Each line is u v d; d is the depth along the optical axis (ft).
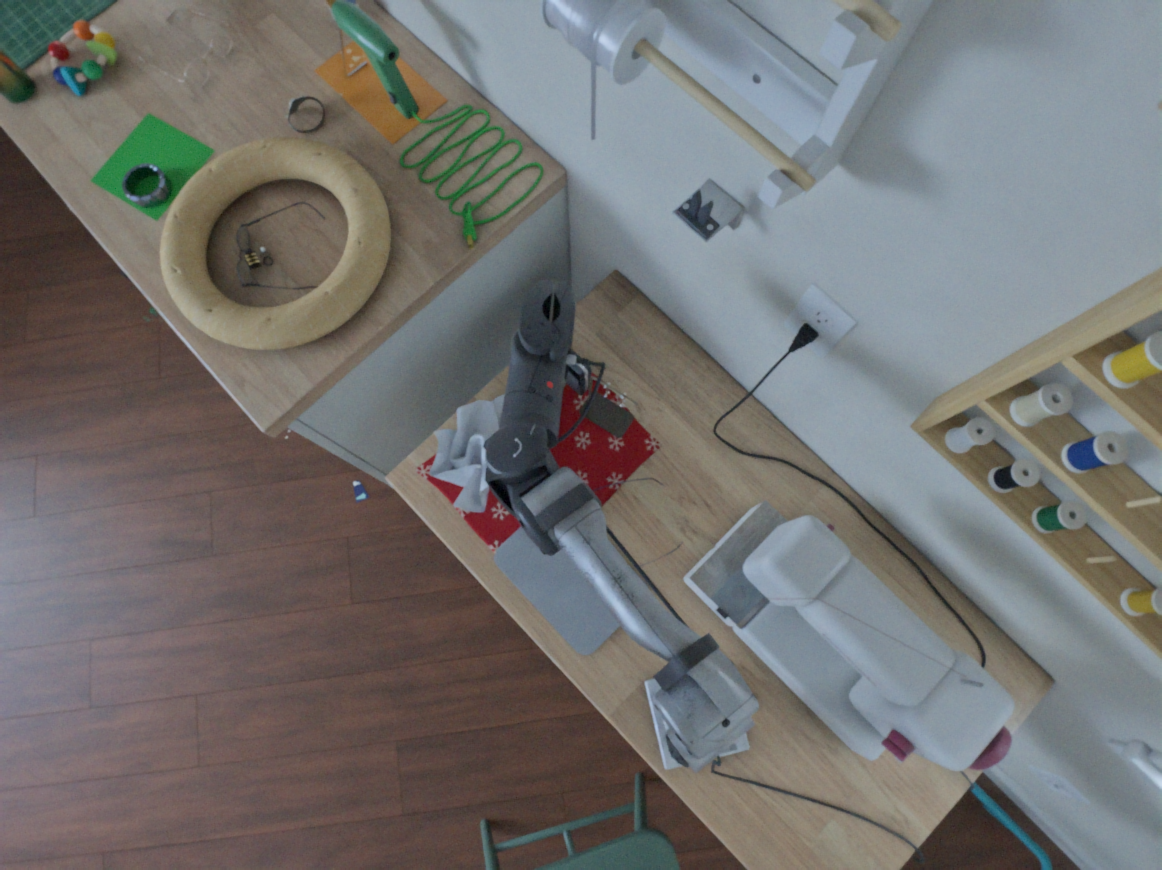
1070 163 1.432
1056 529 2.197
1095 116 1.321
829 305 2.490
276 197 3.368
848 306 2.435
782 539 2.617
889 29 1.217
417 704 5.614
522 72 3.003
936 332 2.170
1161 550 1.868
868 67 1.457
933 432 2.340
